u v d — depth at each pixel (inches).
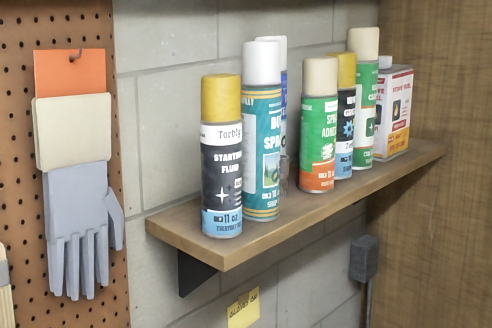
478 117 42.62
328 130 33.35
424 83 45.89
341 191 34.46
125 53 29.78
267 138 29.11
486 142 42.43
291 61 40.57
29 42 25.12
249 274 41.28
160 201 33.48
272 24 38.28
